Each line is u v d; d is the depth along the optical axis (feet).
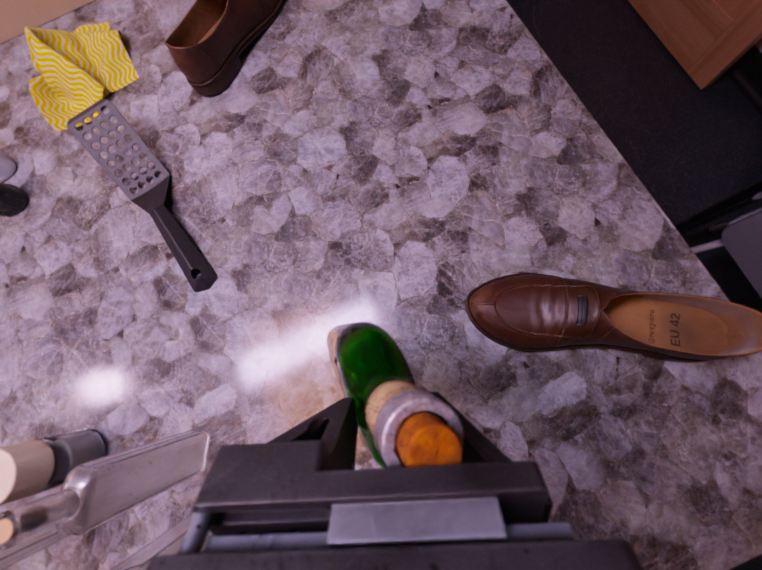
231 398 1.467
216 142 1.770
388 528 0.253
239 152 1.742
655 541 1.211
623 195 1.501
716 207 2.804
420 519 0.255
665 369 1.331
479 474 0.271
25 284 1.690
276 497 0.273
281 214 1.641
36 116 1.926
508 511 0.274
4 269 1.721
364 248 1.561
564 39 4.759
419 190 1.600
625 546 0.222
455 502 0.263
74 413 1.518
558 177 1.549
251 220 1.649
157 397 1.499
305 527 0.292
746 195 2.553
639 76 4.522
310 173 1.676
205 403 1.473
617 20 4.746
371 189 1.625
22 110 1.946
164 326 1.570
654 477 1.254
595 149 1.562
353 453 0.433
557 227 1.497
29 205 1.794
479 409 1.363
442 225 1.550
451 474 0.273
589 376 1.351
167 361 1.531
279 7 1.912
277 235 1.618
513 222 1.522
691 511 1.220
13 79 2.006
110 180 1.780
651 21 4.587
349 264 1.551
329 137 1.711
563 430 1.317
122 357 1.556
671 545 1.204
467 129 1.647
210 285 1.583
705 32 4.064
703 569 1.180
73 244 1.715
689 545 1.199
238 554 0.242
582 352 1.373
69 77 1.803
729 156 4.166
